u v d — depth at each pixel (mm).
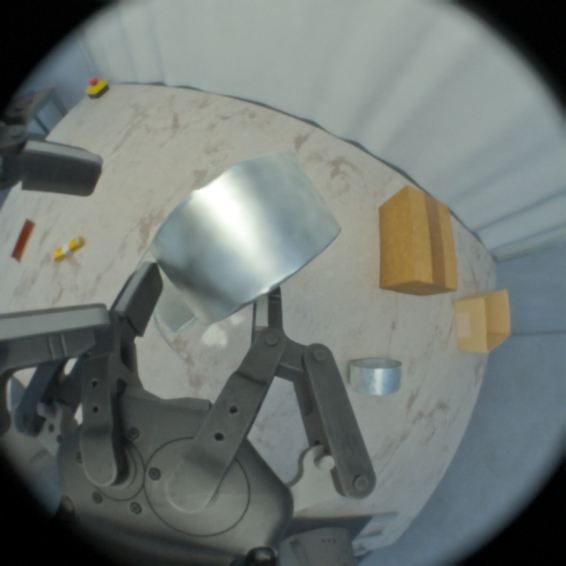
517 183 317
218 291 82
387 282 425
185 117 435
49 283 301
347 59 291
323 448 56
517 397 956
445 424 442
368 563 863
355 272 450
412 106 331
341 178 488
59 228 323
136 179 385
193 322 364
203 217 73
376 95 352
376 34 199
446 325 488
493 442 938
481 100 216
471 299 441
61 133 343
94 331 50
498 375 1276
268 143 465
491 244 569
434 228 374
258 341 76
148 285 94
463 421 460
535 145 192
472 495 742
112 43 231
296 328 405
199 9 187
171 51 316
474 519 519
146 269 93
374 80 311
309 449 56
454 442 441
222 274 79
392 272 411
